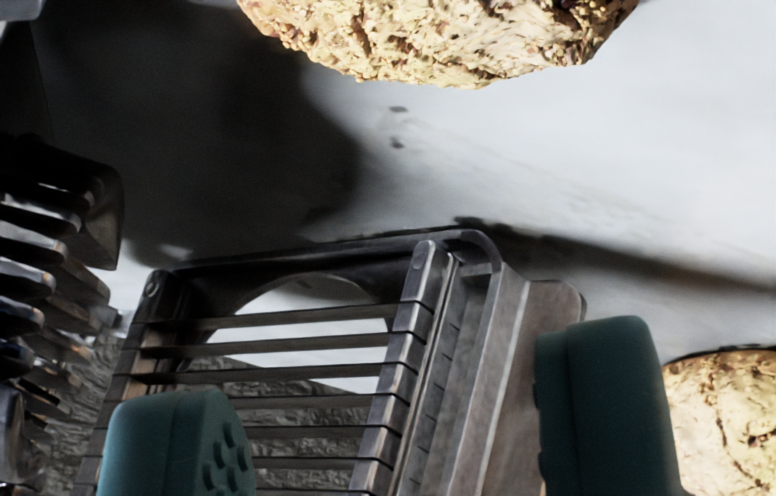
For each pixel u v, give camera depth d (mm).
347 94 282
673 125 261
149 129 318
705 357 337
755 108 249
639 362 141
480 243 313
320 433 309
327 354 412
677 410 339
